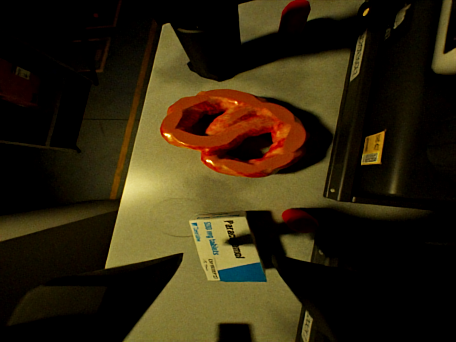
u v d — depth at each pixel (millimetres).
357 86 125
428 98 91
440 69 84
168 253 166
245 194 157
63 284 51
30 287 422
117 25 1315
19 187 1365
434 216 130
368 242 133
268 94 160
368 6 134
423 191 89
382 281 57
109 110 1268
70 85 1352
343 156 124
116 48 1300
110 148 1241
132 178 179
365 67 123
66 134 1322
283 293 145
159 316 162
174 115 133
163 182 172
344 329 54
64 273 497
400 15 114
